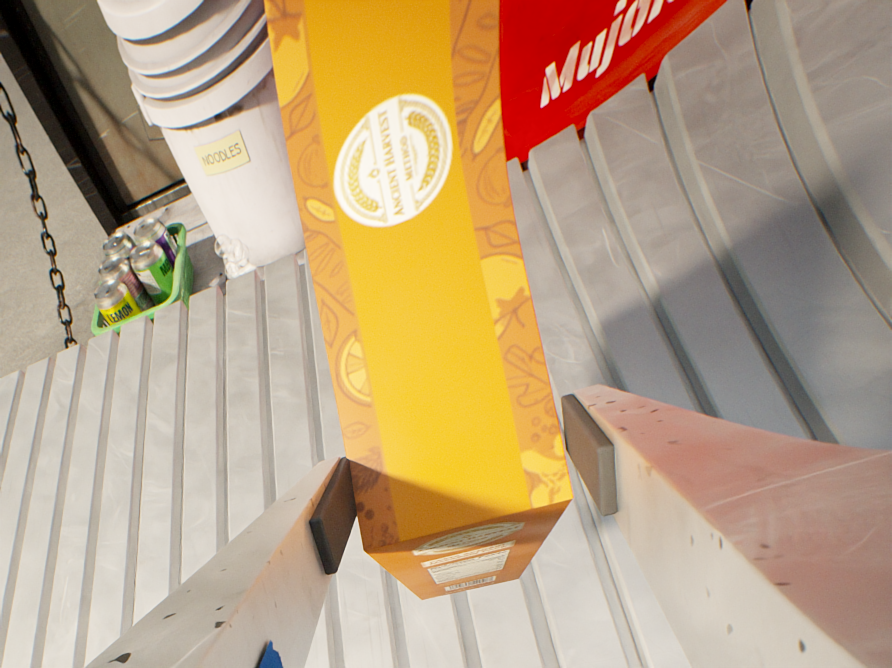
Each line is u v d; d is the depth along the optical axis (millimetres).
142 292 1149
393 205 106
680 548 53
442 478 106
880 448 298
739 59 426
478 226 102
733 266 371
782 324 342
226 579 69
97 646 428
